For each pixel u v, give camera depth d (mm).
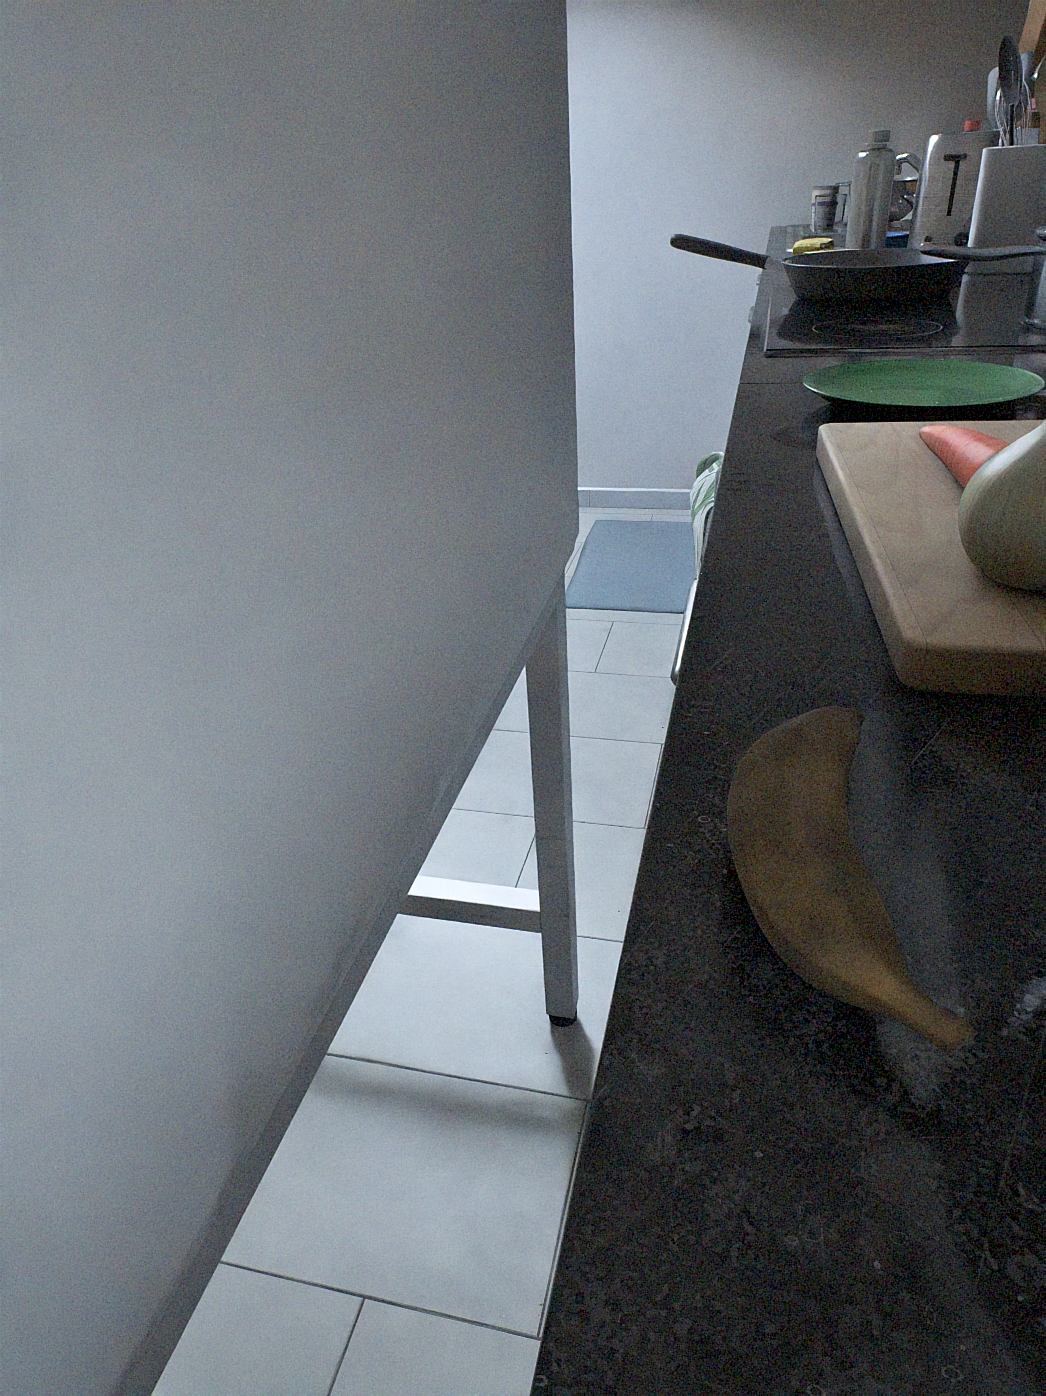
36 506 254
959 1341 171
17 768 254
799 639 421
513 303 700
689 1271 185
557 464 890
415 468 528
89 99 262
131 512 292
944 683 369
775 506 582
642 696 2183
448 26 527
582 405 3242
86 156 262
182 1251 352
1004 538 383
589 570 2863
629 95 2758
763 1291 181
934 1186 197
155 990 323
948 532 466
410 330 506
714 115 2731
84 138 261
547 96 752
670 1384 168
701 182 2823
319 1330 1017
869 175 1704
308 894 435
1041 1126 208
